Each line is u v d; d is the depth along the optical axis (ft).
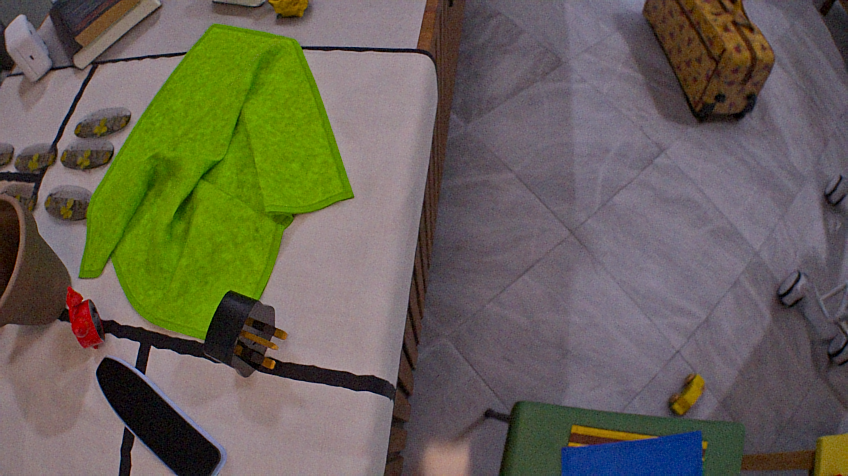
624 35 5.519
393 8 1.596
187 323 1.179
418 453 3.826
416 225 1.459
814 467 2.171
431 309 4.291
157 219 1.223
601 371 4.032
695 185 4.697
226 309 1.016
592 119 5.013
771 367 3.930
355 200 1.309
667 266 4.373
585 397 3.954
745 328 4.100
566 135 4.936
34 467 1.009
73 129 1.464
